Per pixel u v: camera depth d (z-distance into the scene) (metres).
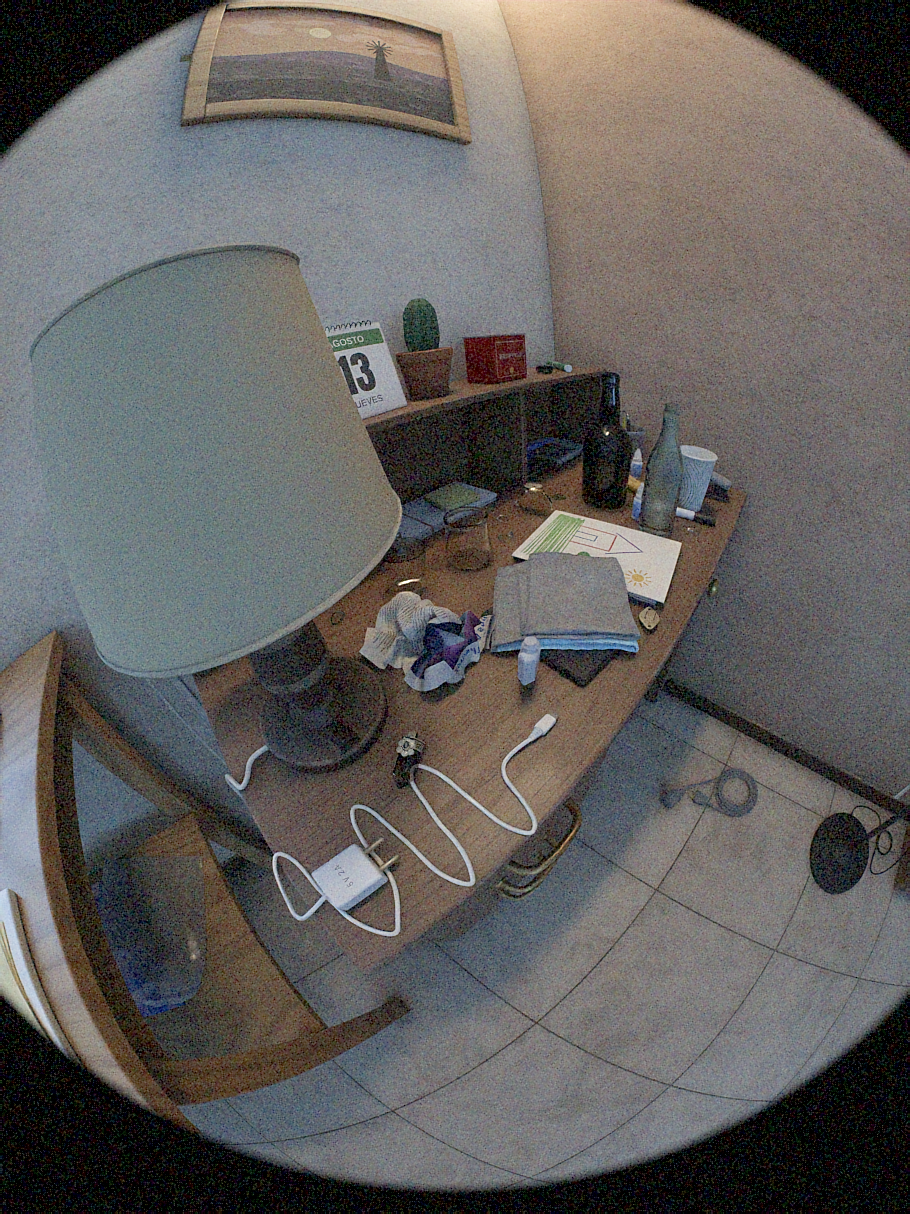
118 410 0.097
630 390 0.792
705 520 0.573
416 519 0.649
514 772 0.294
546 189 0.595
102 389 0.091
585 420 0.882
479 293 0.650
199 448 0.120
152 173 0.173
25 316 0.163
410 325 0.489
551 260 0.726
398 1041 0.379
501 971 0.540
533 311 0.772
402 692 0.376
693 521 0.591
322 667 0.297
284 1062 0.114
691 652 1.003
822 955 0.255
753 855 0.621
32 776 0.156
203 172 0.225
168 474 0.116
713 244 0.445
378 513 0.205
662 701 1.111
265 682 0.277
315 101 0.220
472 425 0.748
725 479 0.628
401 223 0.471
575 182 0.539
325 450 0.166
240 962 0.299
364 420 0.464
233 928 0.348
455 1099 0.220
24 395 0.215
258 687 0.392
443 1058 0.337
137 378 0.097
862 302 0.273
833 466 0.498
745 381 0.574
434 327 0.498
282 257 0.131
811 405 0.483
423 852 0.242
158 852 0.434
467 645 0.385
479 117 0.398
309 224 0.381
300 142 0.277
